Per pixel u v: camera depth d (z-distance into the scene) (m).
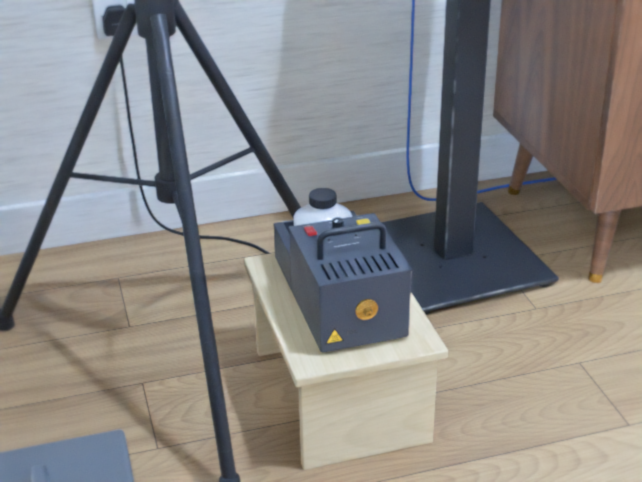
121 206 2.049
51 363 1.743
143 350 1.771
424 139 2.186
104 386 1.691
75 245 2.059
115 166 2.019
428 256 1.968
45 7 1.829
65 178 1.625
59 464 1.097
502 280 1.897
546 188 2.231
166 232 2.097
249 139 1.674
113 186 2.040
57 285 1.940
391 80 2.094
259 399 1.660
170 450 1.563
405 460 1.539
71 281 1.951
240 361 1.742
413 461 1.537
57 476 1.082
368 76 2.075
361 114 2.114
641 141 1.744
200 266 1.444
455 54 1.745
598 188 1.769
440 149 1.875
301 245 1.479
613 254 2.007
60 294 1.915
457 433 1.587
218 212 2.118
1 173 1.961
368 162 2.158
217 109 2.020
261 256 1.680
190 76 1.970
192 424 1.611
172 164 1.558
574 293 1.898
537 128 1.950
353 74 2.064
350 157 2.145
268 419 1.619
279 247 1.615
